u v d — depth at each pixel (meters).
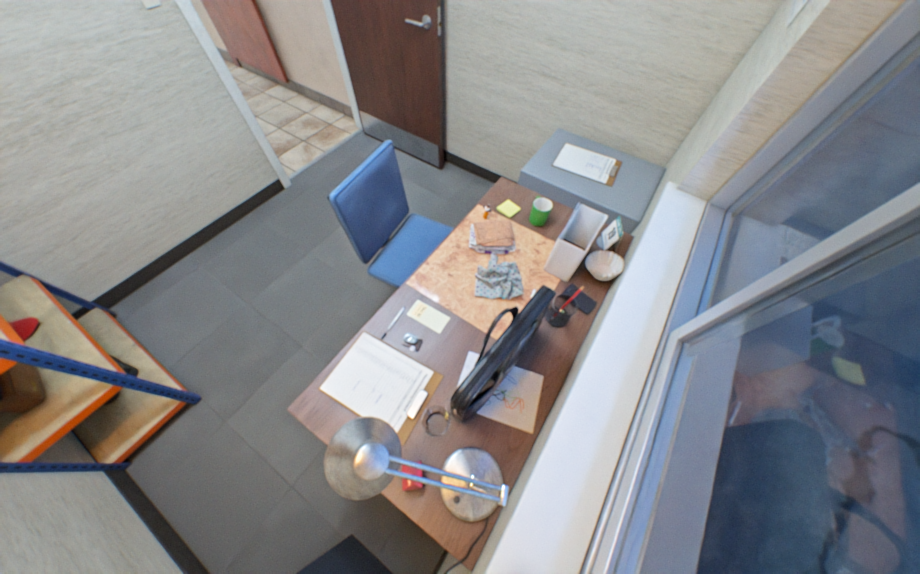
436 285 1.132
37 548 0.915
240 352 1.731
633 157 1.617
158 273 1.977
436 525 0.765
